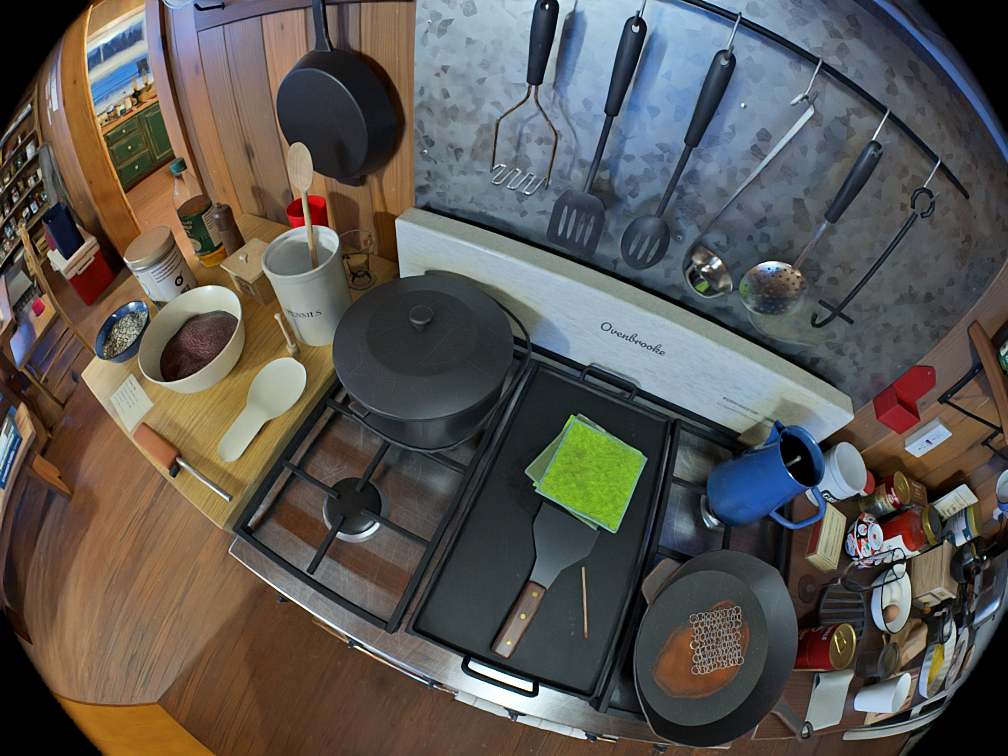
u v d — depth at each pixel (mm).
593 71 385
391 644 444
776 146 318
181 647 875
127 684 659
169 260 585
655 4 287
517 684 432
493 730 949
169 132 699
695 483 647
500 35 383
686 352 579
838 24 190
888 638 407
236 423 538
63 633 602
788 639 412
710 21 276
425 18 386
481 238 604
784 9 218
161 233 570
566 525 535
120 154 2109
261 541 491
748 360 536
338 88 446
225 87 565
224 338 579
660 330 570
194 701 760
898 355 445
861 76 222
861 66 212
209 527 1180
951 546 413
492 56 411
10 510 568
